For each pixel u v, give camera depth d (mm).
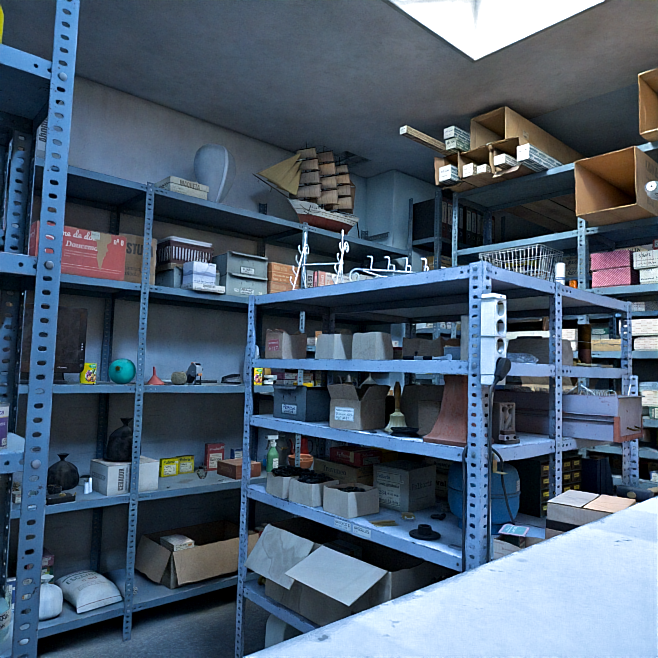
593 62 2731
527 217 4005
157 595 2713
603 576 142
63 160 989
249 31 2567
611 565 151
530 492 1813
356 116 3403
